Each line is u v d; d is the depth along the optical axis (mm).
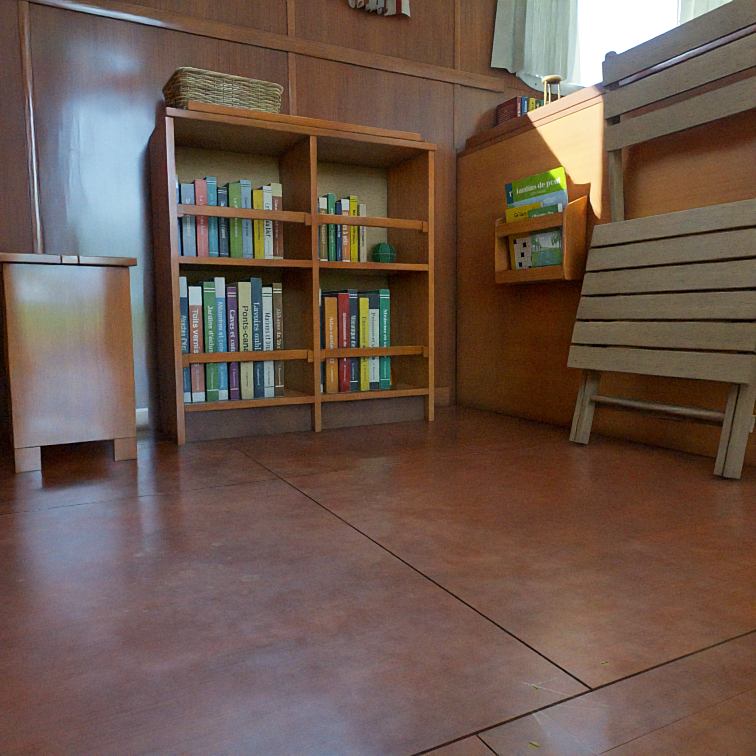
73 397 1353
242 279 1735
